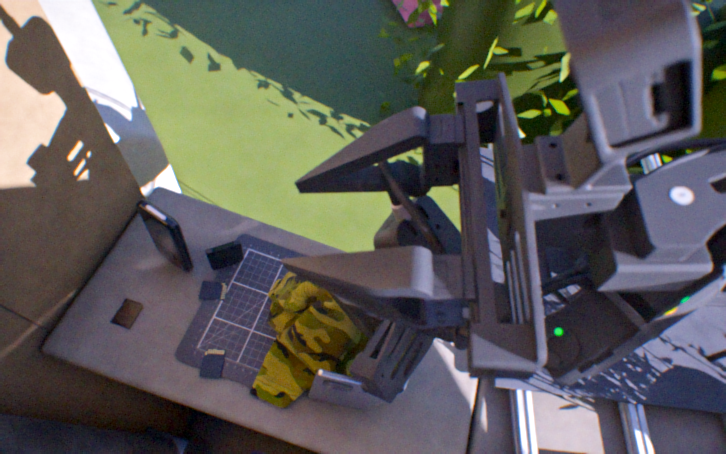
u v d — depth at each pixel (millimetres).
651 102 112
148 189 1438
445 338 322
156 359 478
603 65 101
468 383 523
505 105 197
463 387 519
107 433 572
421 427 489
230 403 469
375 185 234
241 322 511
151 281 520
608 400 519
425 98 1662
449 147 208
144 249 538
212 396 469
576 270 245
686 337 576
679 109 112
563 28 108
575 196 161
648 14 95
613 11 101
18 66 332
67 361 467
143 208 432
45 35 346
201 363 481
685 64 100
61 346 469
